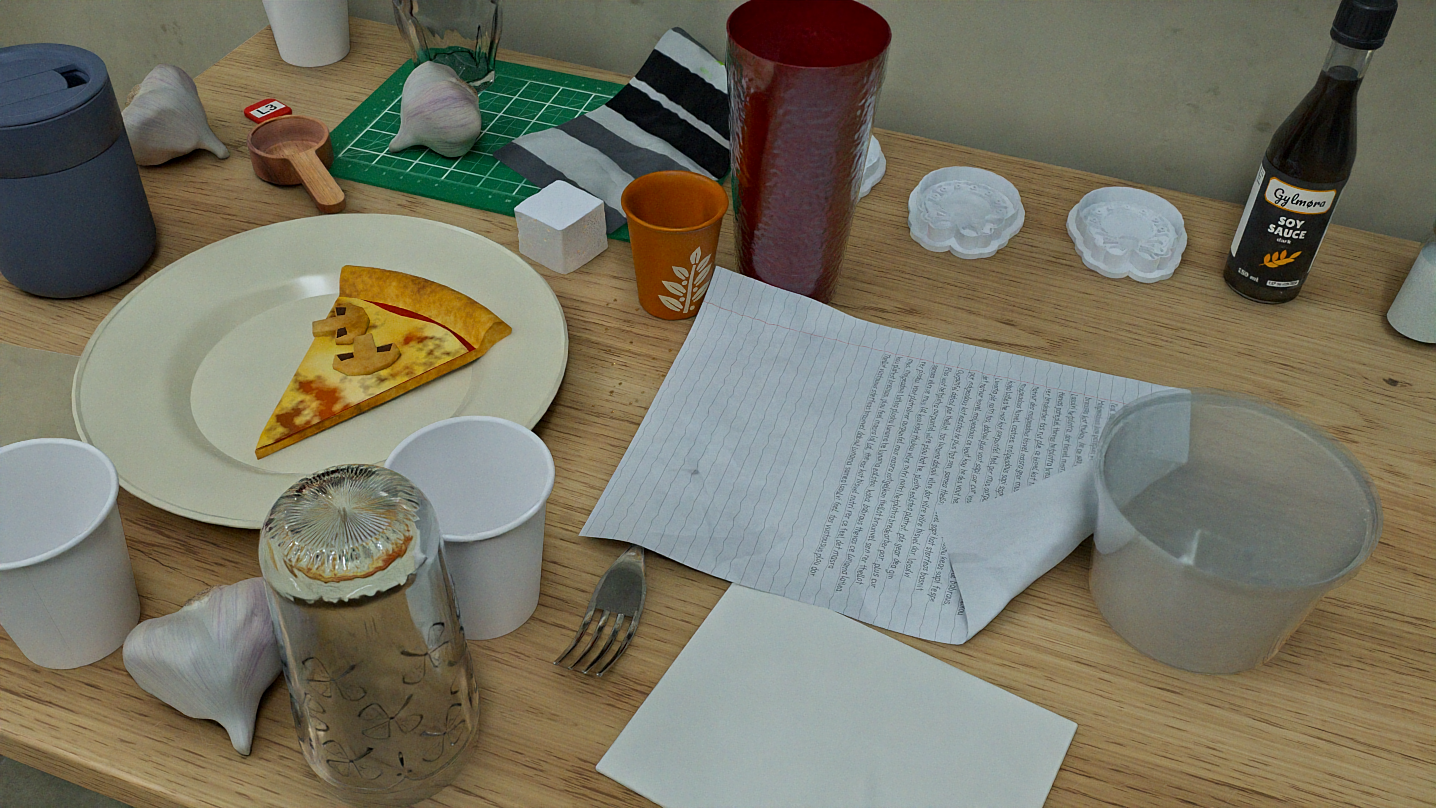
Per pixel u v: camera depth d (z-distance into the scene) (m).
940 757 0.546
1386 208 0.856
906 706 0.565
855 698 0.567
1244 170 0.873
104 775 0.535
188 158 0.871
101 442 0.640
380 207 0.836
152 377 0.686
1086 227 0.823
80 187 0.712
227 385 0.700
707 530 0.633
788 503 0.654
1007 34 0.871
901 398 0.715
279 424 0.668
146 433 0.653
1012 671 0.584
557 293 0.776
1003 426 0.701
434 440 0.576
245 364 0.713
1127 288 0.797
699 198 0.750
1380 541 0.649
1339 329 0.774
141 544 0.623
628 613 0.597
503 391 0.684
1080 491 0.633
